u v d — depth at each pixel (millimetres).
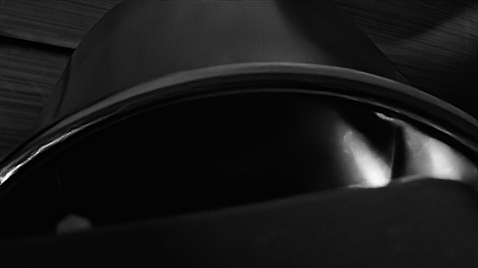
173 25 127
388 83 91
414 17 377
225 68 85
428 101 92
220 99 86
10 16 257
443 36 392
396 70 139
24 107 266
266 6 140
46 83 270
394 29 370
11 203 84
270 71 86
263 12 134
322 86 88
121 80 104
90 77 116
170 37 119
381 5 362
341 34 137
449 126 93
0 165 81
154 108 84
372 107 91
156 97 83
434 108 92
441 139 95
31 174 82
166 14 137
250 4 140
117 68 112
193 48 110
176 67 102
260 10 135
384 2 363
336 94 89
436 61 393
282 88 87
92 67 122
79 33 274
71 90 117
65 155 83
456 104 409
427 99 92
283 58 106
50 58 269
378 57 136
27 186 84
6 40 261
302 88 87
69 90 118
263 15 132
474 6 402
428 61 389
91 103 82
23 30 261
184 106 86
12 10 257
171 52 110
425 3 379
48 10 265
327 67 89
